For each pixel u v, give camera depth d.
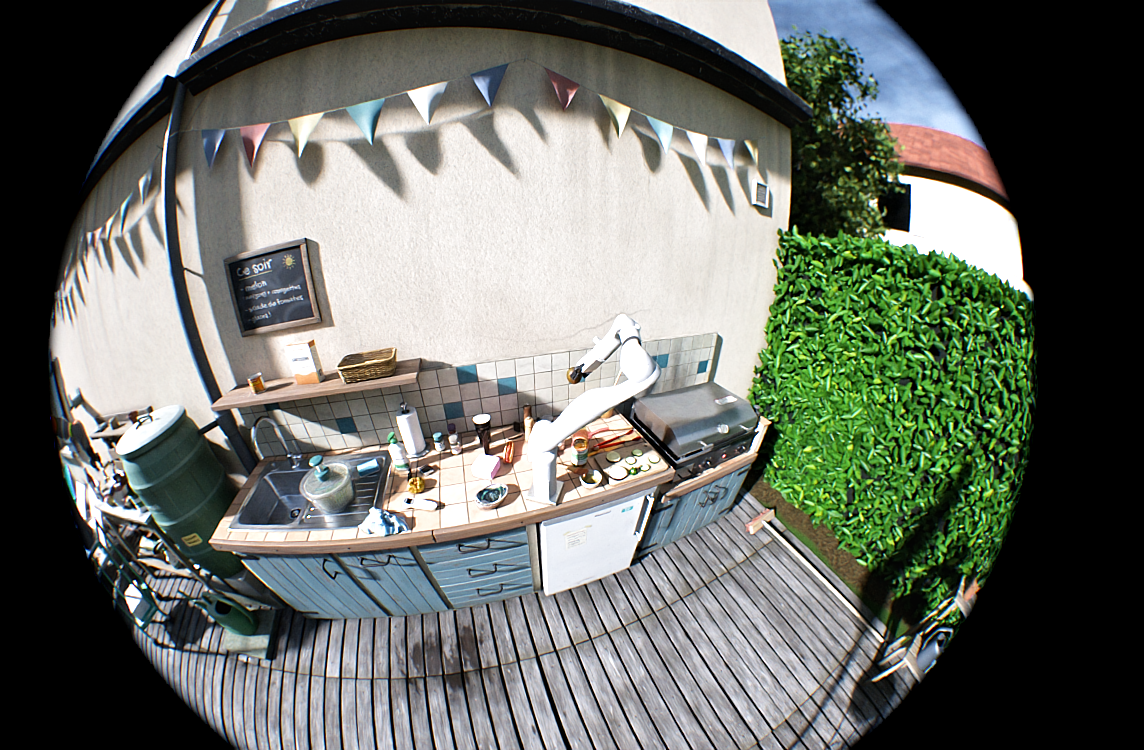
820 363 1.546
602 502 1.107
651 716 0.723
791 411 1.863
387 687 0.824
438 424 1.450
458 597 1.209
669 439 1.322
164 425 0.667
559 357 1.505
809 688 0.556
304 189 0.871
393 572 1.007
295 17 0.389
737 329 1.886
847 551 1.231
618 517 1.204
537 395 1.556
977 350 0.480
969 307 0.501
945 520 0.576
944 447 0.677
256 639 0.775
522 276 1.313
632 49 0.942
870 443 1.187
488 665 1.020
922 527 0.737
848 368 1.337
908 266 0.855
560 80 0.943
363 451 1.334
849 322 1.304
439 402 1.405
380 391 1.289
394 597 1.088
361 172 0.928
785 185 1.532
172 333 0.812
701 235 1.497
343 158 0.878
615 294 1.488
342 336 1.163
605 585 1.448
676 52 0.924
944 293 0.650
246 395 0.948
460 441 1.438
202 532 0.740
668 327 1.678
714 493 1.513
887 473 1.056
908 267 0.856
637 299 1.539
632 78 1.035
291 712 0.486
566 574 1.310
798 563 1.299
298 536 0.812
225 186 0.712
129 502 0.528
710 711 0.670
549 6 0.691
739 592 1.249
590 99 1.047
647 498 1.208
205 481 0.831
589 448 1.371
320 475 0.932
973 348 0.505
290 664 0.753
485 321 1.346
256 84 0.560
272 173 0.787
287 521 1.009
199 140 0.544
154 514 0.543
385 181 0.976
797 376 1.765
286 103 0.674
